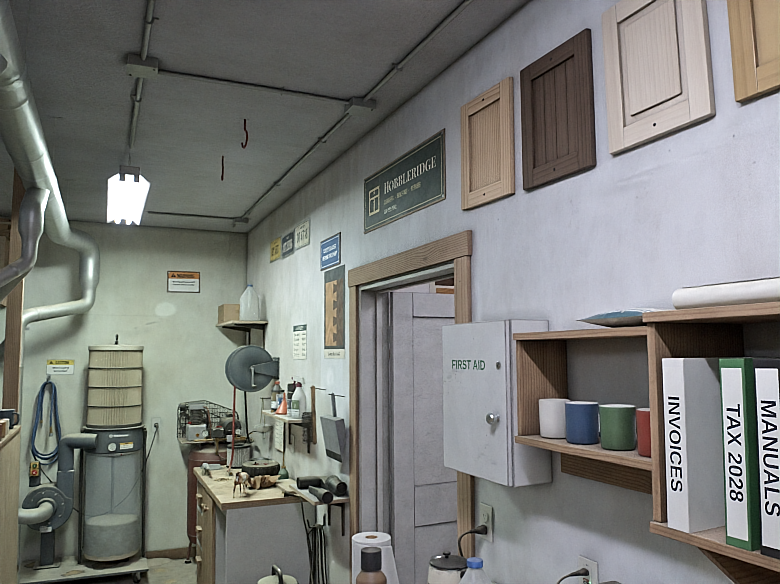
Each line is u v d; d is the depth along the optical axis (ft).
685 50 4.493
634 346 4.945
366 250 10.129
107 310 16.959
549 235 5.954
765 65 3.917
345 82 8.313
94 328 16.785
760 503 3.039
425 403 10.518
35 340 16.166
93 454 15.202
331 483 10.587
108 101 8.826
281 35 7.046
